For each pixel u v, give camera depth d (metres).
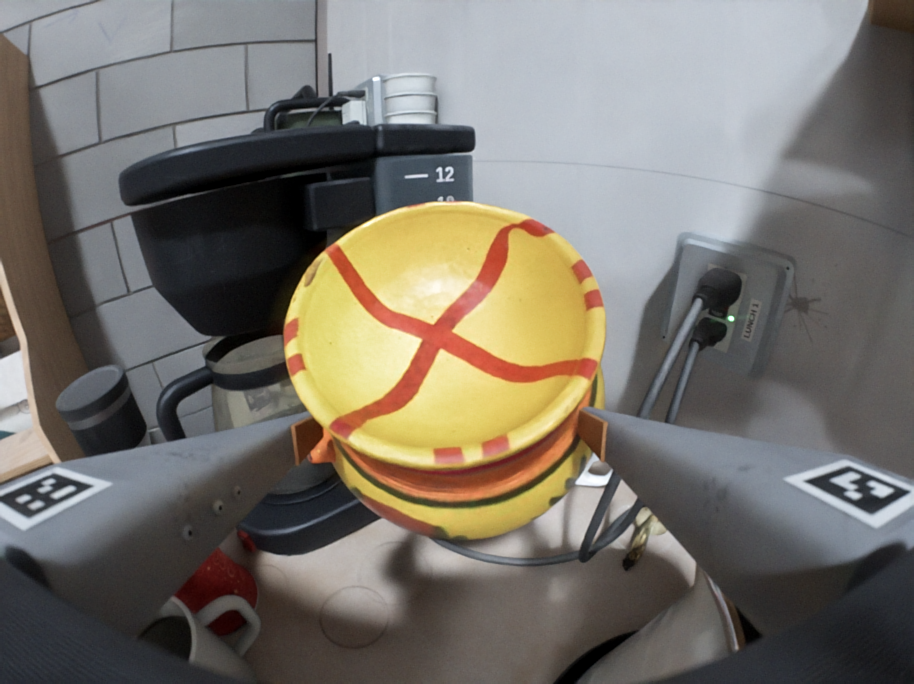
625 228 0.357
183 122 0.673
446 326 0.137
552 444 0.121
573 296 0.119
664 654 0.090
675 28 0.226
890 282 0.164
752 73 0.196
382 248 0.137
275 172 0.208
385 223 0.134
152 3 0.451
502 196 0.478
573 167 0.379
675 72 0.248
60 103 0.419
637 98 0.289
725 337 0.259
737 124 0.228
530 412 0.100
